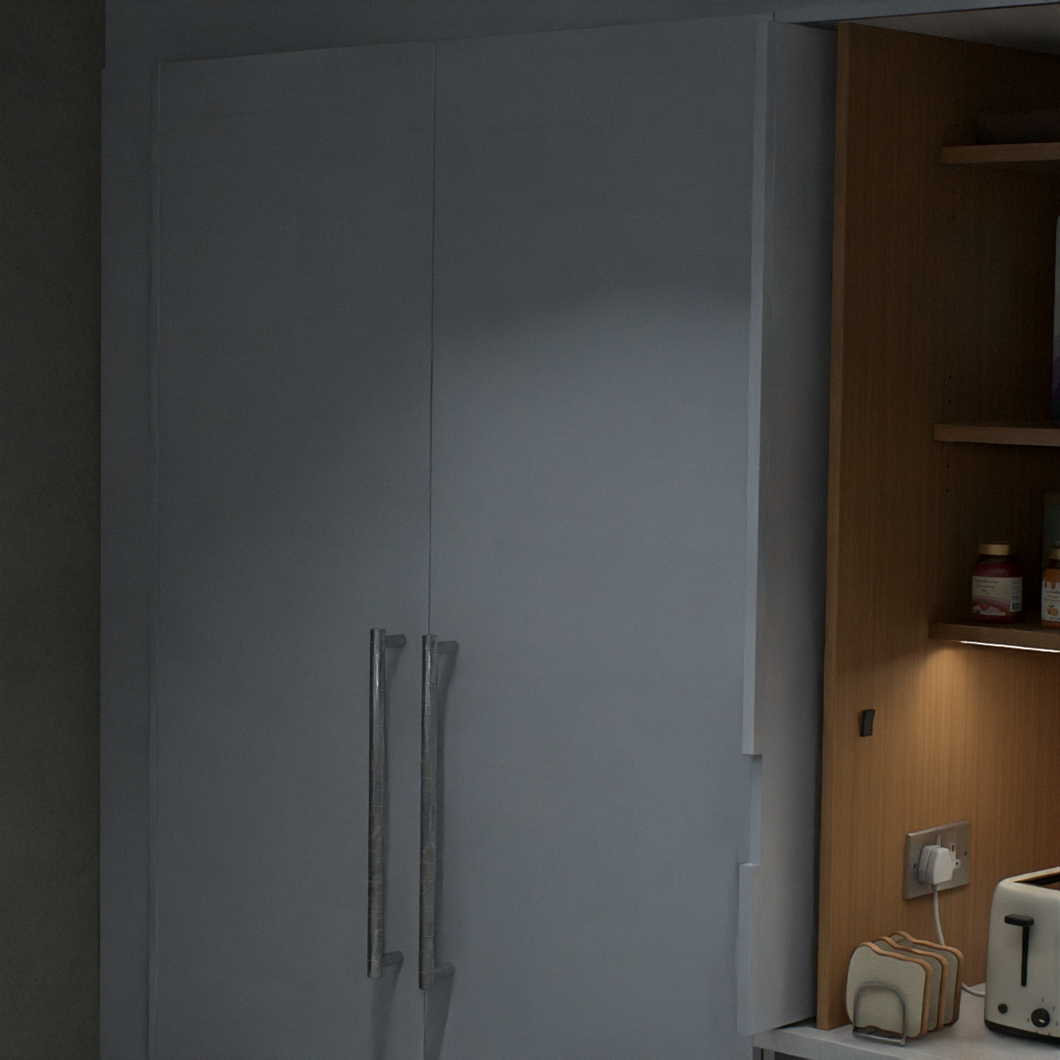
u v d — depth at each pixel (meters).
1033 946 3.428
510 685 3.783
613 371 3.632
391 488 3.921
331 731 4.028
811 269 3.444
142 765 4.356
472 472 3.813
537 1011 3.777
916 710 3.594
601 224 3.635
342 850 4.024
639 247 3.593
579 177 3.657
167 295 4.230
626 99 3.596
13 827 4.308
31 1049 4.361
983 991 3.707
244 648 4.148
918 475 3.565
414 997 3.937
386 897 3.966
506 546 3.776
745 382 3.486
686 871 3.587
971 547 3.669
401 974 3.953
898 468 3.530
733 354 3.497
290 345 4.050
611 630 3.655
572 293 3.675
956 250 3.600
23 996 4.343
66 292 4.324
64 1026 4.408
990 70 3.635
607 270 3.631
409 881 3.933
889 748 3.552
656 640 3.604
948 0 3.257
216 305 4.155
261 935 4.152
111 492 4.377
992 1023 3.478
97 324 4.374
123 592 4.368
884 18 3.349
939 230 3.568
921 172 3.530
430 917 3.832
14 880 4.316
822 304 3.466
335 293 3.981
